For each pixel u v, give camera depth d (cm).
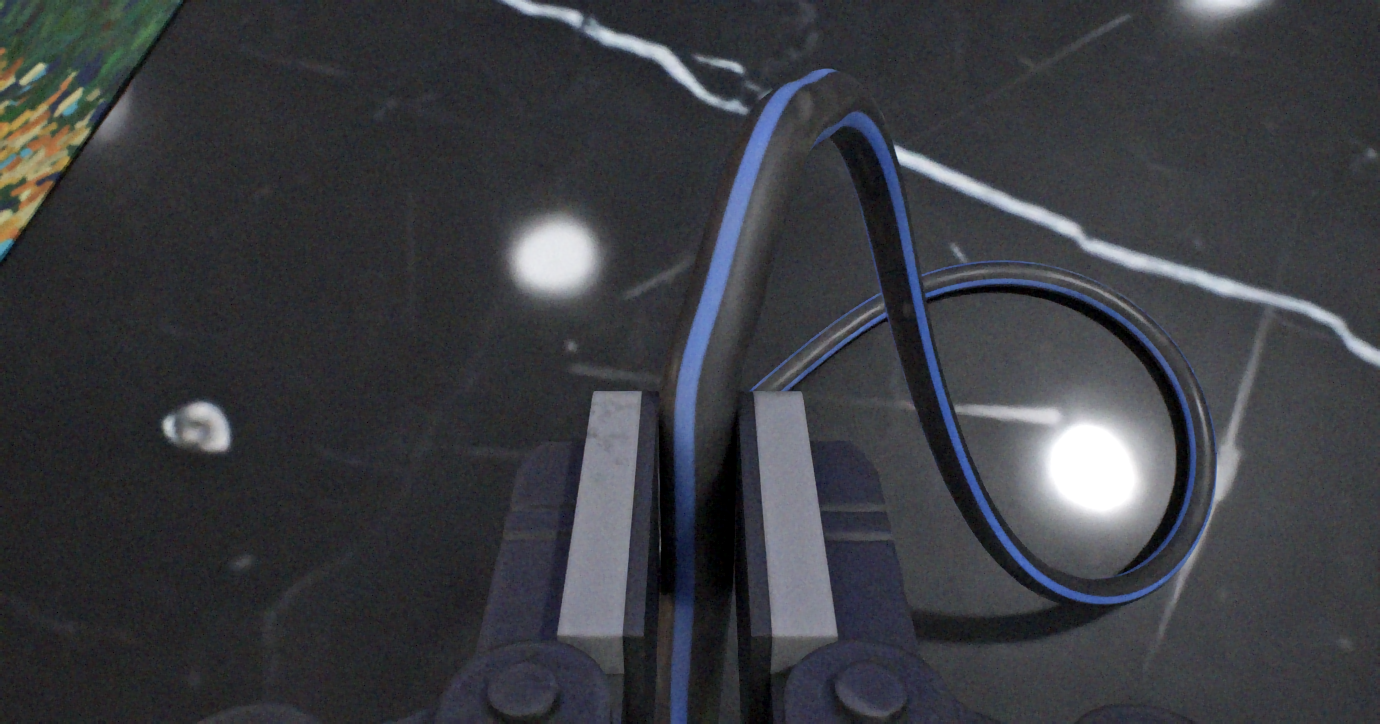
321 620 31.9
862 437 33.5
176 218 35.8
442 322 34.6
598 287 35.0
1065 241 35.4
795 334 34.5
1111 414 33.7
